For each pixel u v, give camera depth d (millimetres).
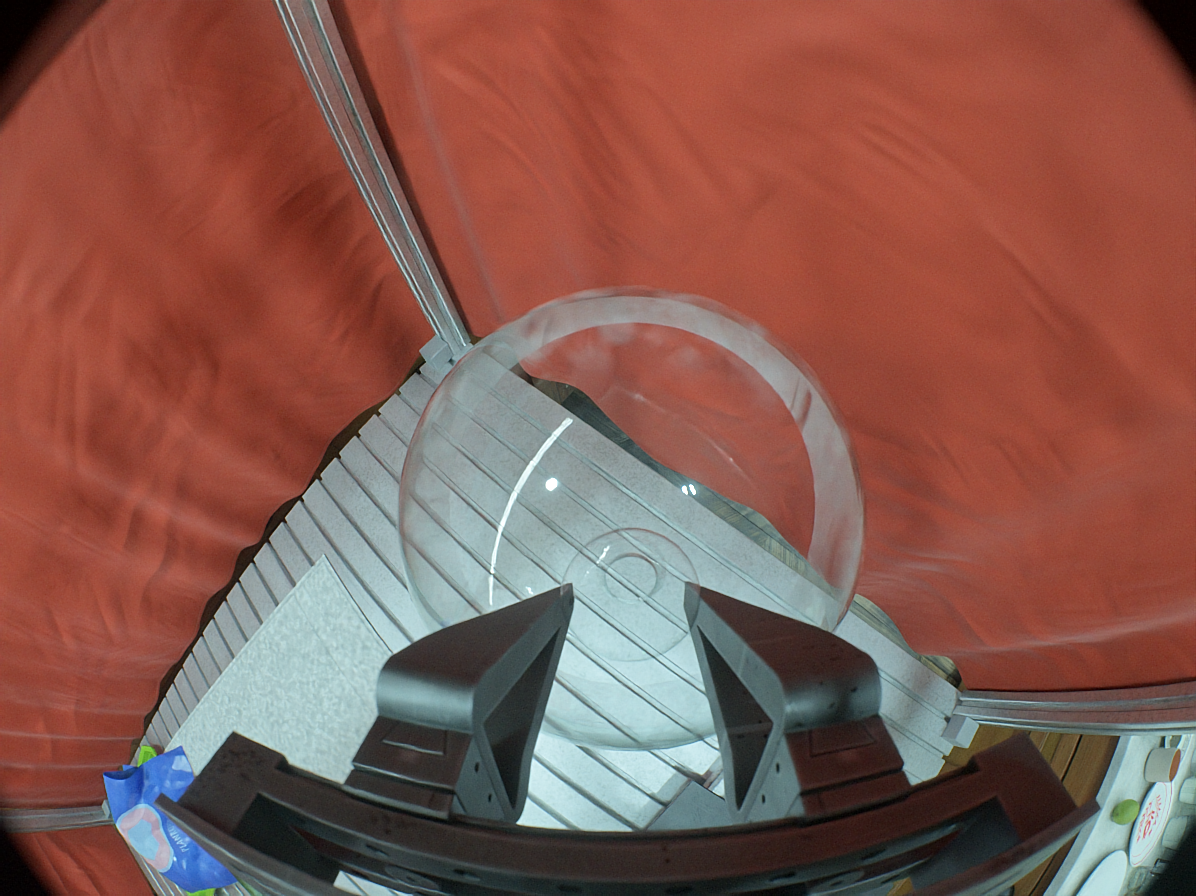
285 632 528
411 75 287
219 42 174
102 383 265
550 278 464
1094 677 203
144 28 98
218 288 355
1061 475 164
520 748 86
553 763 454
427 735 60
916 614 431
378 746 56
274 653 513
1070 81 51
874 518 362
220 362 407
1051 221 100
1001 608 288
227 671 496
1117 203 65
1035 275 123
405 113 345
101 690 334
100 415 275
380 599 553
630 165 248
